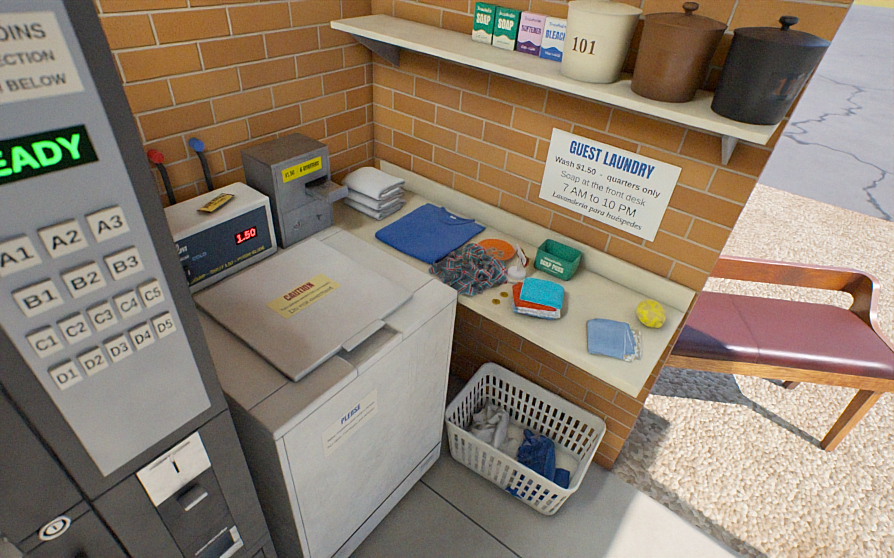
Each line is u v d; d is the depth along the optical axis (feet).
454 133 5.785
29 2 1.278
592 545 6.025
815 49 3.086
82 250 1.621
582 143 4.863
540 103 4.954
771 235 12.523
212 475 2.631
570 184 5.152
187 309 2.056
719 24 3.433
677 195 4.546
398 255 5.419
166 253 1.872
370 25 5.074
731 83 3.374
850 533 6.419
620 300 5.078
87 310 1.707
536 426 7.362
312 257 5.048
